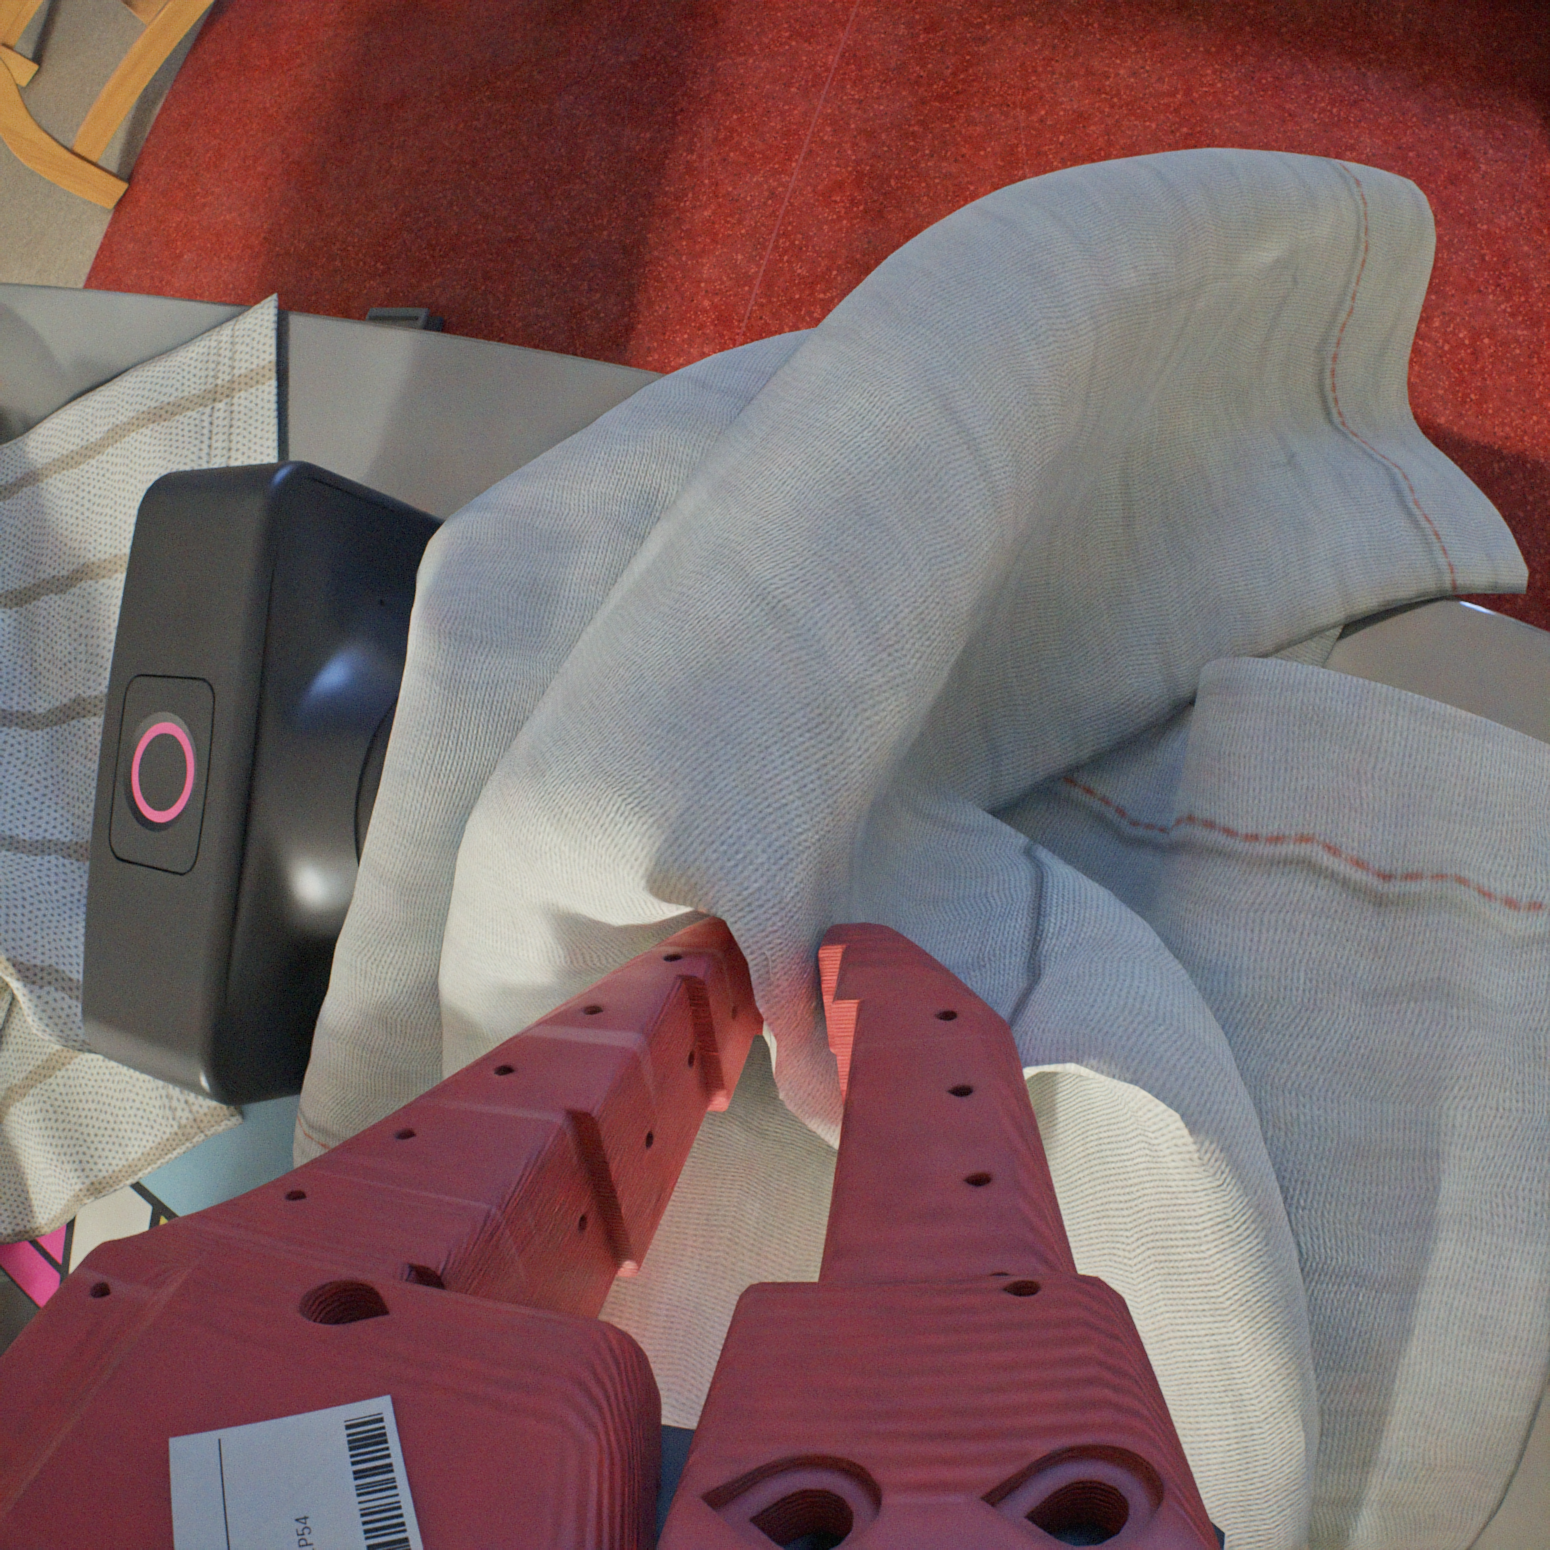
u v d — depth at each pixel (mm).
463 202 1131
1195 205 151
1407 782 111
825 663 115
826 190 1001
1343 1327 101
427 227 1144
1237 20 887
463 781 164
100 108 1205
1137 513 169
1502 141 808
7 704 248
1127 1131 106
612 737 117
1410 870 109
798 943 109
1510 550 166
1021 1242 69
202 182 1281
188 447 238
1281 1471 90
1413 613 164
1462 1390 96
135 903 169
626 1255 92
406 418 224
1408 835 110
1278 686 118
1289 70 871
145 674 173
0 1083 252
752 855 107
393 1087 174
